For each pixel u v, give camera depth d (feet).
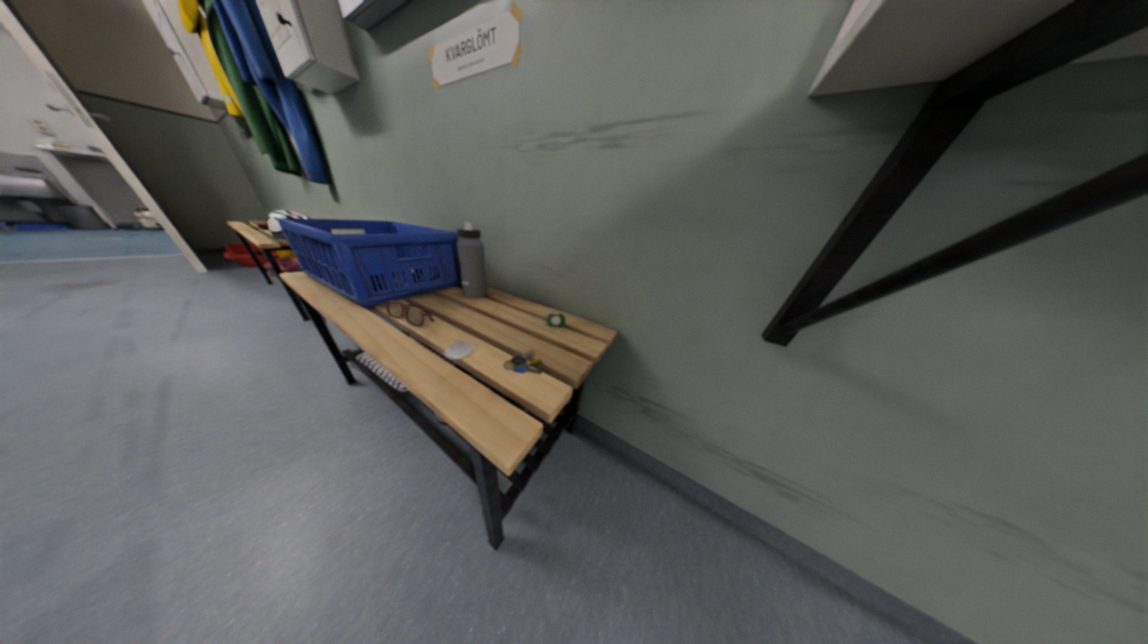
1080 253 0.702
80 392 2.352
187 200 6.646
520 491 1.552
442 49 1.640
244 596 1.279
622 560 1.560
